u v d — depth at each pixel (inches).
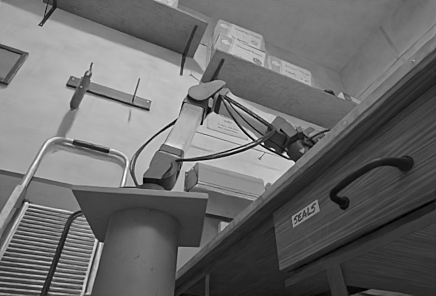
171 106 70.25
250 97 83.48
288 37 111.01
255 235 26.54
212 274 38.03
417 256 17.82
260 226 26.17
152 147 60.88
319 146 19.34
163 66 77.85
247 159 70.33
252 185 58.78
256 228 26.71
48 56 63.62
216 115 74.89
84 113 58.82
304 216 20.72
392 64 97.07
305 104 85.41
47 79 59.94
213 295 46.38
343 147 18.32
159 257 20.34
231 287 42.78
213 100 34.16
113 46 74.34
